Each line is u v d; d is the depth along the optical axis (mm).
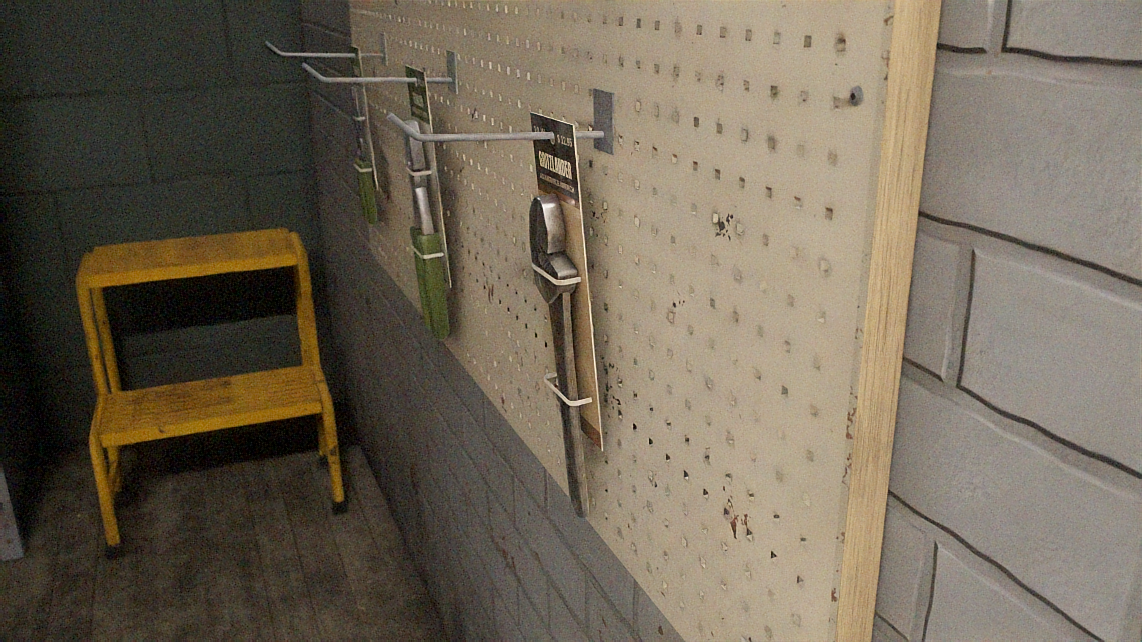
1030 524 412
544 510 1038
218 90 2194
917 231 450
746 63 503
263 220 2320
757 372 539
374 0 1306
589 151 708
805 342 490
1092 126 357
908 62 416
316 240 2383
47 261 2169
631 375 696
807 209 472
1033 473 406
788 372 508
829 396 478
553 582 1045
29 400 2200
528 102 812
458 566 1478
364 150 1345
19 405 2088
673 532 668
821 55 445
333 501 2016
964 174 418
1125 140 345
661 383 652
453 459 1406
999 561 432
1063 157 370
